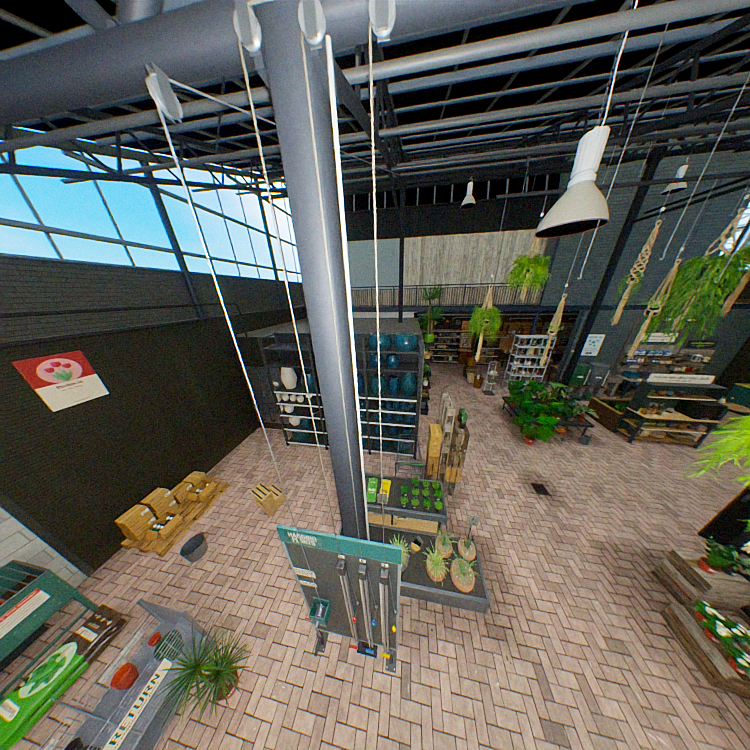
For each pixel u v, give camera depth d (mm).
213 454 4567
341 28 498
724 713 1822
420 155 4829
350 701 1912
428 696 1927
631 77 2476
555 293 6702
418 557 2700
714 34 1611
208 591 2648
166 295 3651
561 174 6156
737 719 1795
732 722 1783
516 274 2725
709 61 2141
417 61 895
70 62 586
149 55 555
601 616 2375
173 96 538
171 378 3700
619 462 4471
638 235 5806
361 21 486
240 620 2405
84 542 2761
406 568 2595
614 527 3260
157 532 3001
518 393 5662
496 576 2728
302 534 1385
